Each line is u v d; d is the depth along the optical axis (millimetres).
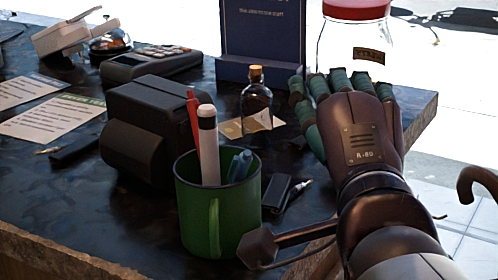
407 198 487
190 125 663
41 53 1103
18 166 757
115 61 985
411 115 858
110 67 976
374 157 535
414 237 437
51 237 621
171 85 703
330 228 500
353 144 543
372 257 432
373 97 575
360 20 788
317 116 577
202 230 566
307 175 717
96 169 744
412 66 3946
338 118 560
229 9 976
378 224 477
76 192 698
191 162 608
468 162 2806
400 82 3705
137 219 645
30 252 633
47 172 741
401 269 379
